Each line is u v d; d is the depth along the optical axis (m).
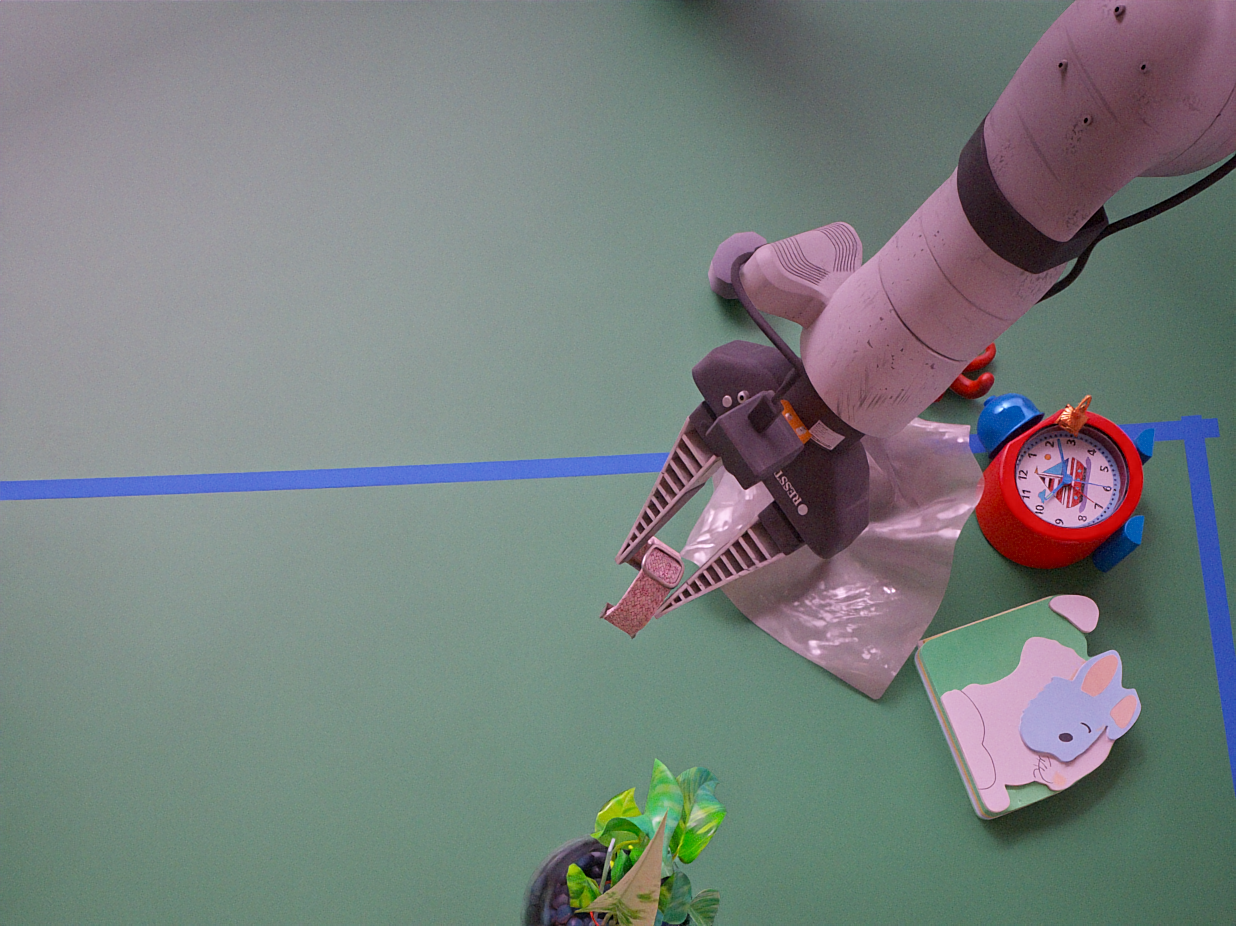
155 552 0.978
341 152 1.030
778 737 0.960
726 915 0.939
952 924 0.939
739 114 1.037
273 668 0.965
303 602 0.973
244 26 1.045
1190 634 0.974
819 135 1.035
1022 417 0.949
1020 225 0.519
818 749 0.959
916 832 0.950
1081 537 0.932
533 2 1.051
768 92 1.041
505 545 0.981
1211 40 0.453
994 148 0.518
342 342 1.005
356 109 1.035
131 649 0.966
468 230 1.021
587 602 0.975
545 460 0.992
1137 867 0.947
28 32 1.043
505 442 0.994
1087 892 0.944
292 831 0.946
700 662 0.968
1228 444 0.998
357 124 1.034
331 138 1.032
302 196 1.024
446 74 1.041
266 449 0.991
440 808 0.949
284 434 0.993
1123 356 1.008
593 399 1.000
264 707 0.960
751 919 0.939
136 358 1.002
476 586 0.976
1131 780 0.957
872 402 0.606
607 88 1.040
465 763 0.955
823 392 0.613
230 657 0.966
